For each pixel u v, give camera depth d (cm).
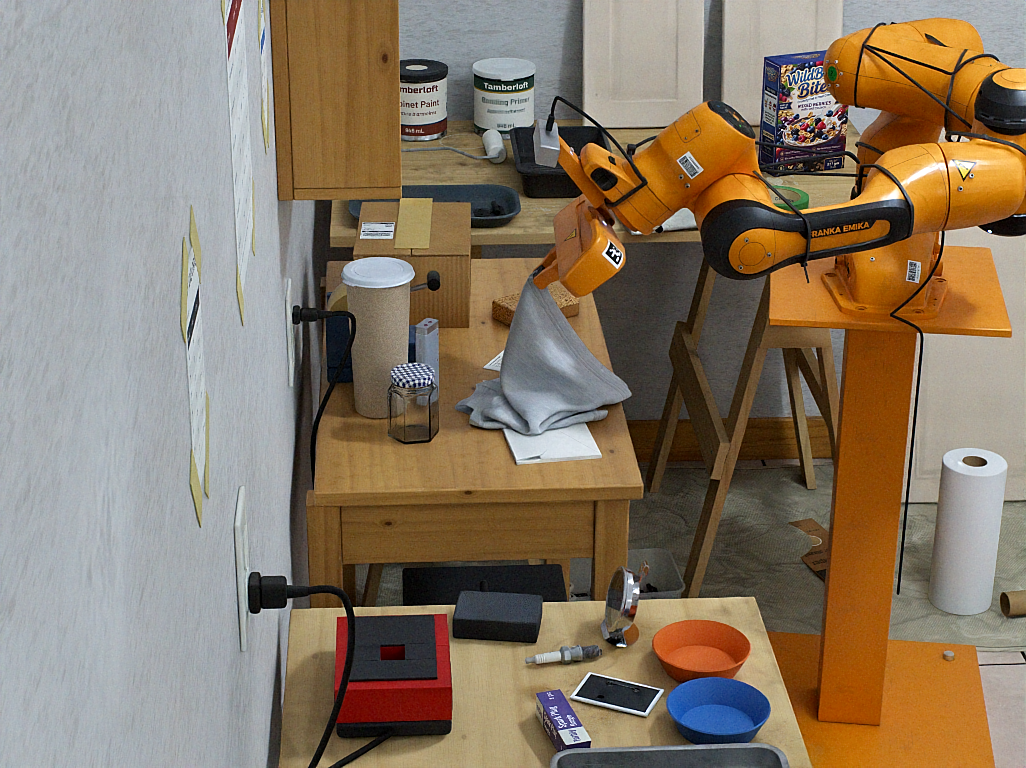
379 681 191.7
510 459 246.2
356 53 222.6
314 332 331.6
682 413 414.7
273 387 213.8
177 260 119.5
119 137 94.7
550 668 205.0
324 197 229.1
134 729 95.9
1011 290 393.6
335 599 245.2
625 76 375.7
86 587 81.9
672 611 215.4
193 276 128.2
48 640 72.7
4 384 65.4
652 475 404.2
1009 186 249.2
